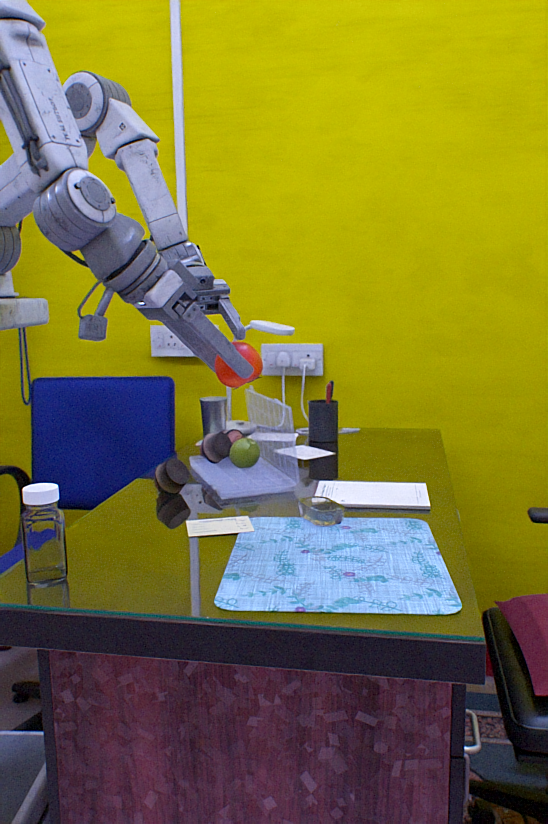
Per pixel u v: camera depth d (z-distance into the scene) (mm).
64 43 2090
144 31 2043
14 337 2272
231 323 971
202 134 2060
